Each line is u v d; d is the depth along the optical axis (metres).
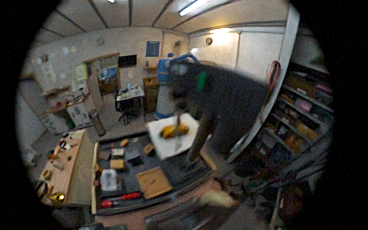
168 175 0.340
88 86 1.519
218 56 1.616
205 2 0.463
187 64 0.177
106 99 3.226
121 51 1.595
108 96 3.533
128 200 0.188
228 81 0.104
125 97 1.665
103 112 2.338
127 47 1.613
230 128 0.122
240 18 0.530
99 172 0.225
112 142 0.444
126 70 2.008
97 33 0.873
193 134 0.401
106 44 1.221
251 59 0.934
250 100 0.079
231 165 1.232
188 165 0.297
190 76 0.180
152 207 0.196
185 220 0.085
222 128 0.139
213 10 0.598
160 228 0.090
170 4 0.600
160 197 0.236
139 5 0.540
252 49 0.815
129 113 2.222
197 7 0.618
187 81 0.193
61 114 1.009
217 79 0.121
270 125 0.724
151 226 0.090
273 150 0.626
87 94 1.548
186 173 0.322
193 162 0.307
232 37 1.042
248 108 0.084
